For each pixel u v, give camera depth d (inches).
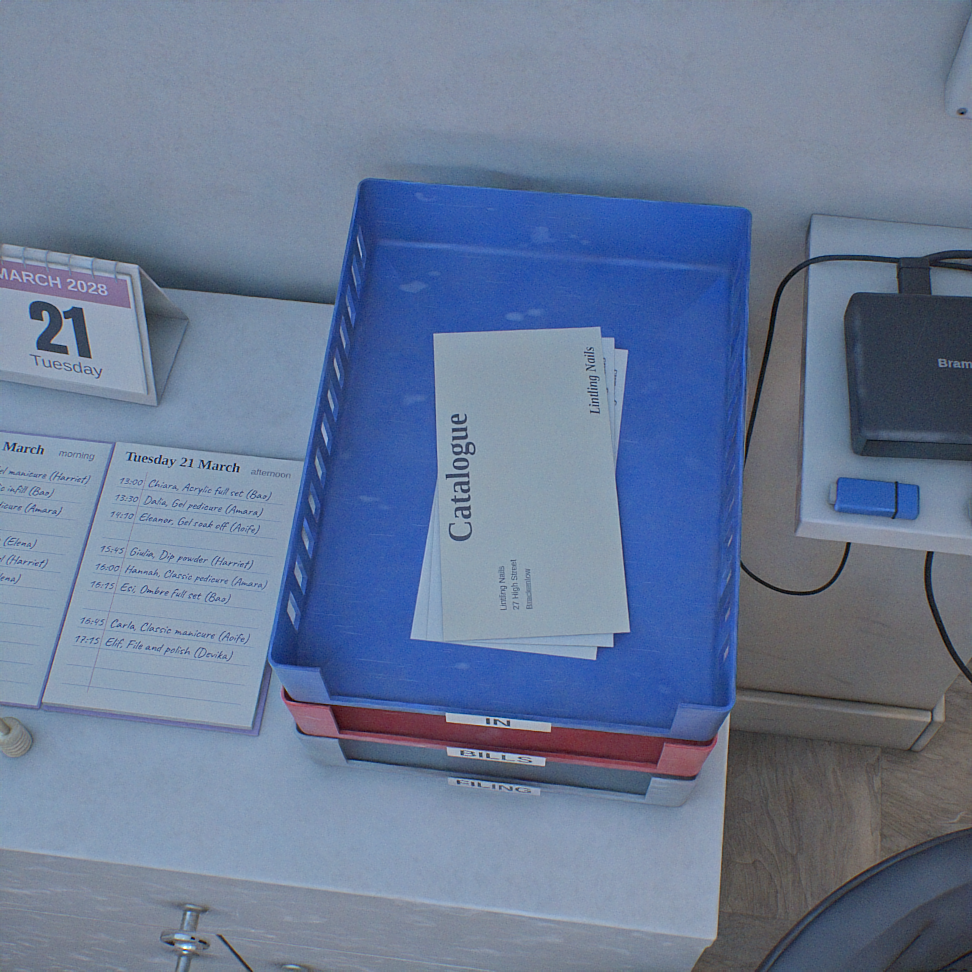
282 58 37.49
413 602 35.09
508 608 34.89
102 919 45.84
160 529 41.55
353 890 37.16
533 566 35.36
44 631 40.43
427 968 46.00
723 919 71.34
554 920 36.93
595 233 38.89
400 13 35.61
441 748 36.00
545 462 36.67
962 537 35.53
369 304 39.14
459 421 37.26
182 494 42.07
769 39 34.83
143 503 41.95
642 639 34.59
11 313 42.16
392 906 37.95
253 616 40.28
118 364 42.75
